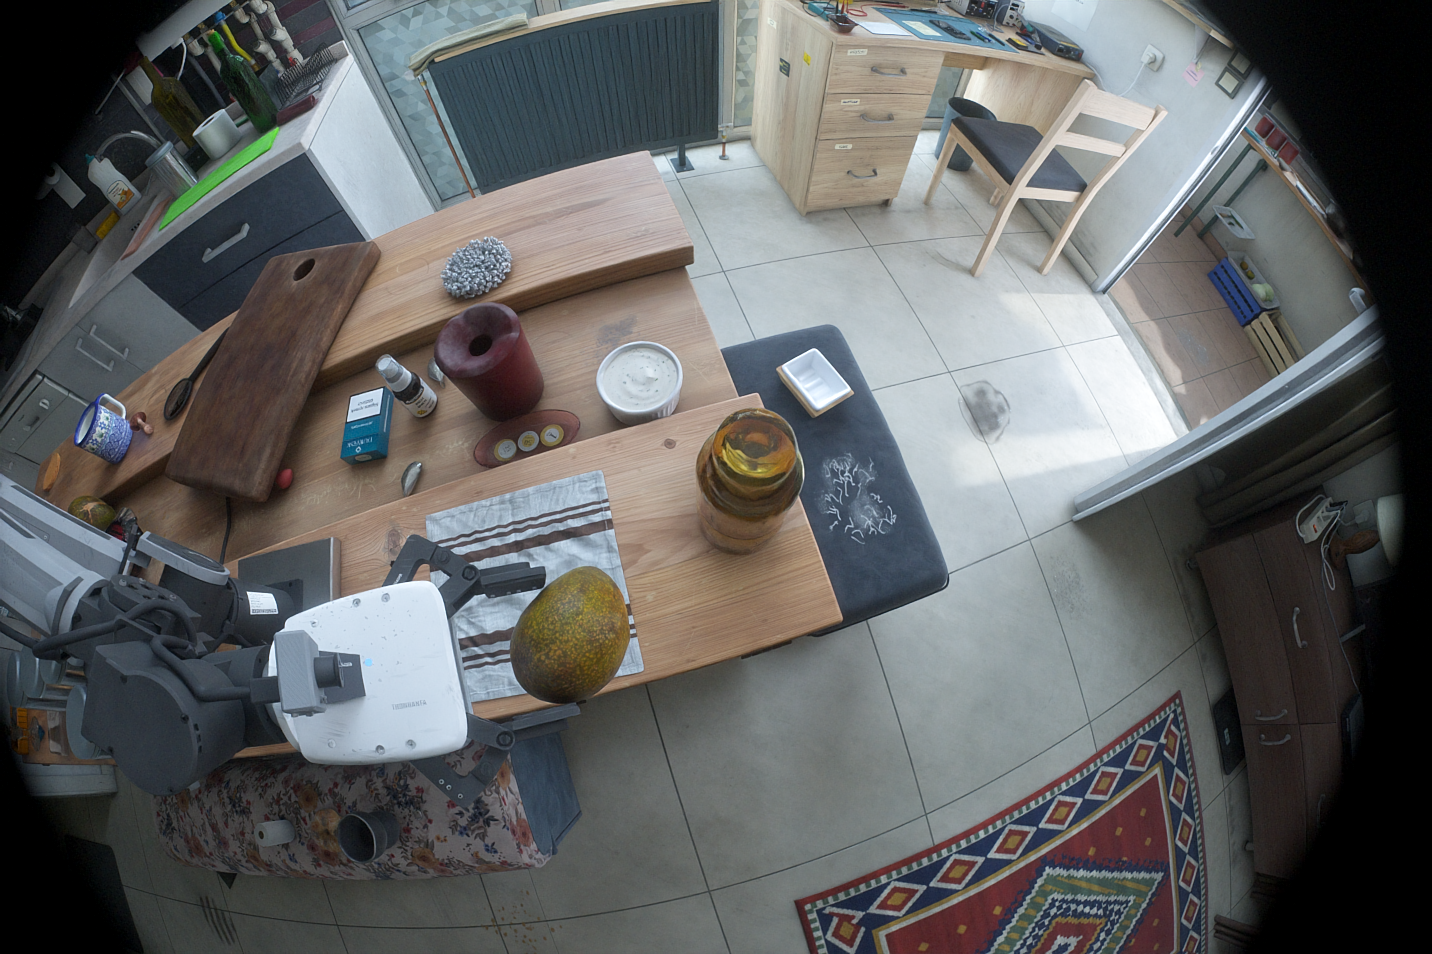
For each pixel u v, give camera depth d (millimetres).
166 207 694
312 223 872
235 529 495
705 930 966
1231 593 956
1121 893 863
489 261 538
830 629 809
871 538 829
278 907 941
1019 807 1007
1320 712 588
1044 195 1243
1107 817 958
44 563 132
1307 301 1186
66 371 735
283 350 503
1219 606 1007
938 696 1133
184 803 670
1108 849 923
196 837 645
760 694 1164
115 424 485
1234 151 1251
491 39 1055
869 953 910
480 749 761
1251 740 843
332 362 525
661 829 1062
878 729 1118
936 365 1446
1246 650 896
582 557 432
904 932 922
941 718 1114
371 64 1078
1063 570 1216
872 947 915
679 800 1086
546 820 813
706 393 521
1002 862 960
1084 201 1226
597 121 1479
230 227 758
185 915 871
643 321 555
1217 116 685
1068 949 828
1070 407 1386
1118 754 1017
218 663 182
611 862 1036
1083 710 1080
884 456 874
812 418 900
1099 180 1121
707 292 1562
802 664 1182
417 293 551
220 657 194
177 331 905
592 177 606
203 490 468
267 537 489
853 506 847
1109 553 1221
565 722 260
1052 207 1590
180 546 291
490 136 1399
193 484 453
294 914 938
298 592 408
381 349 535
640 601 419
